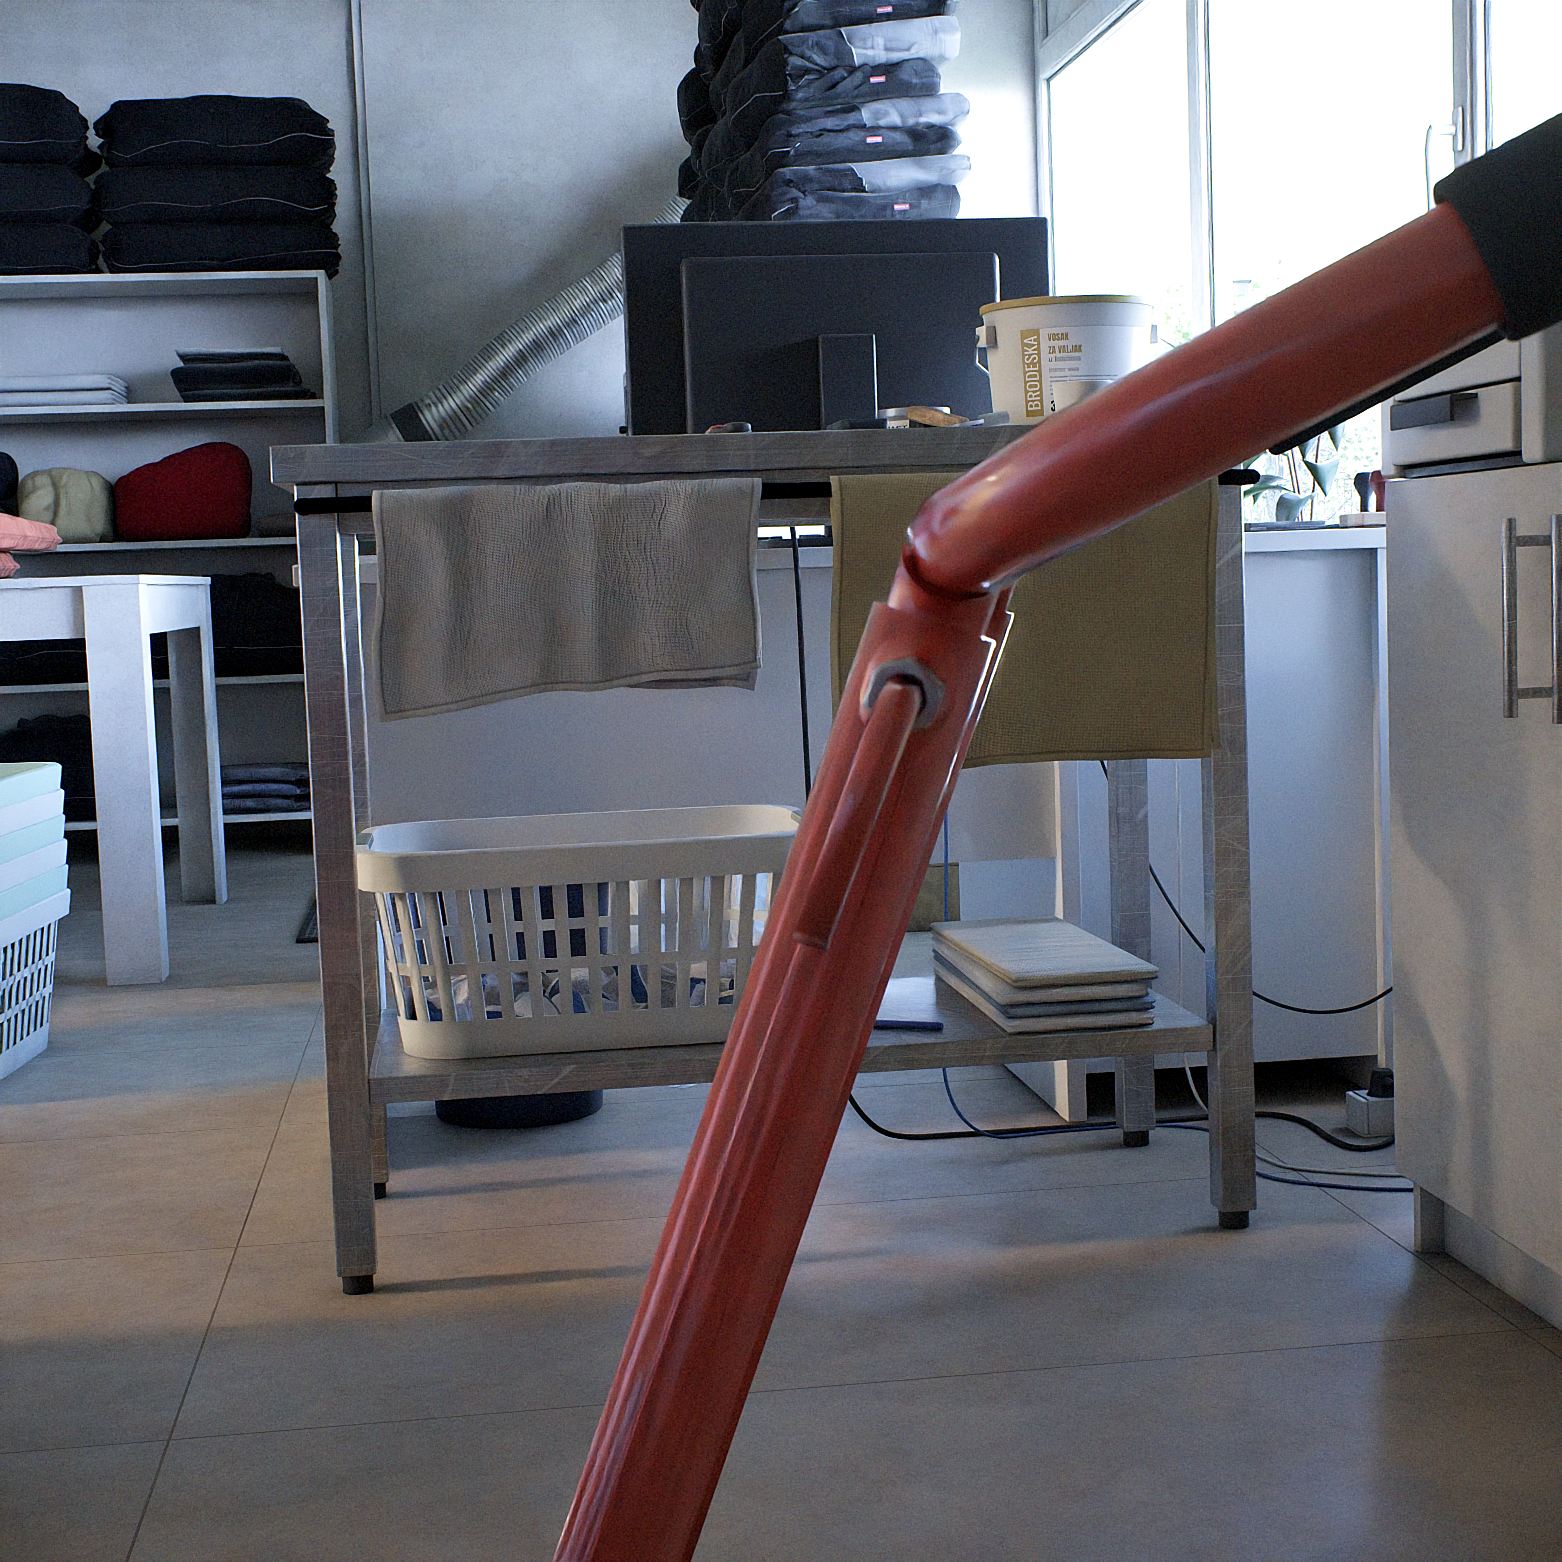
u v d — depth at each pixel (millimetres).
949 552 550
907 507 2343
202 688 5575
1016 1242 2534
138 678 4393
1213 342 489
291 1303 2409
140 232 6258
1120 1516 1796
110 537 6421
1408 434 2284
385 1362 2215
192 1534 1826
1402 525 2347
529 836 2782
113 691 4389
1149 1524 1779
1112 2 5739
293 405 6344
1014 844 3038
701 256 2971
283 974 4487
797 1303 2349
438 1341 2271
